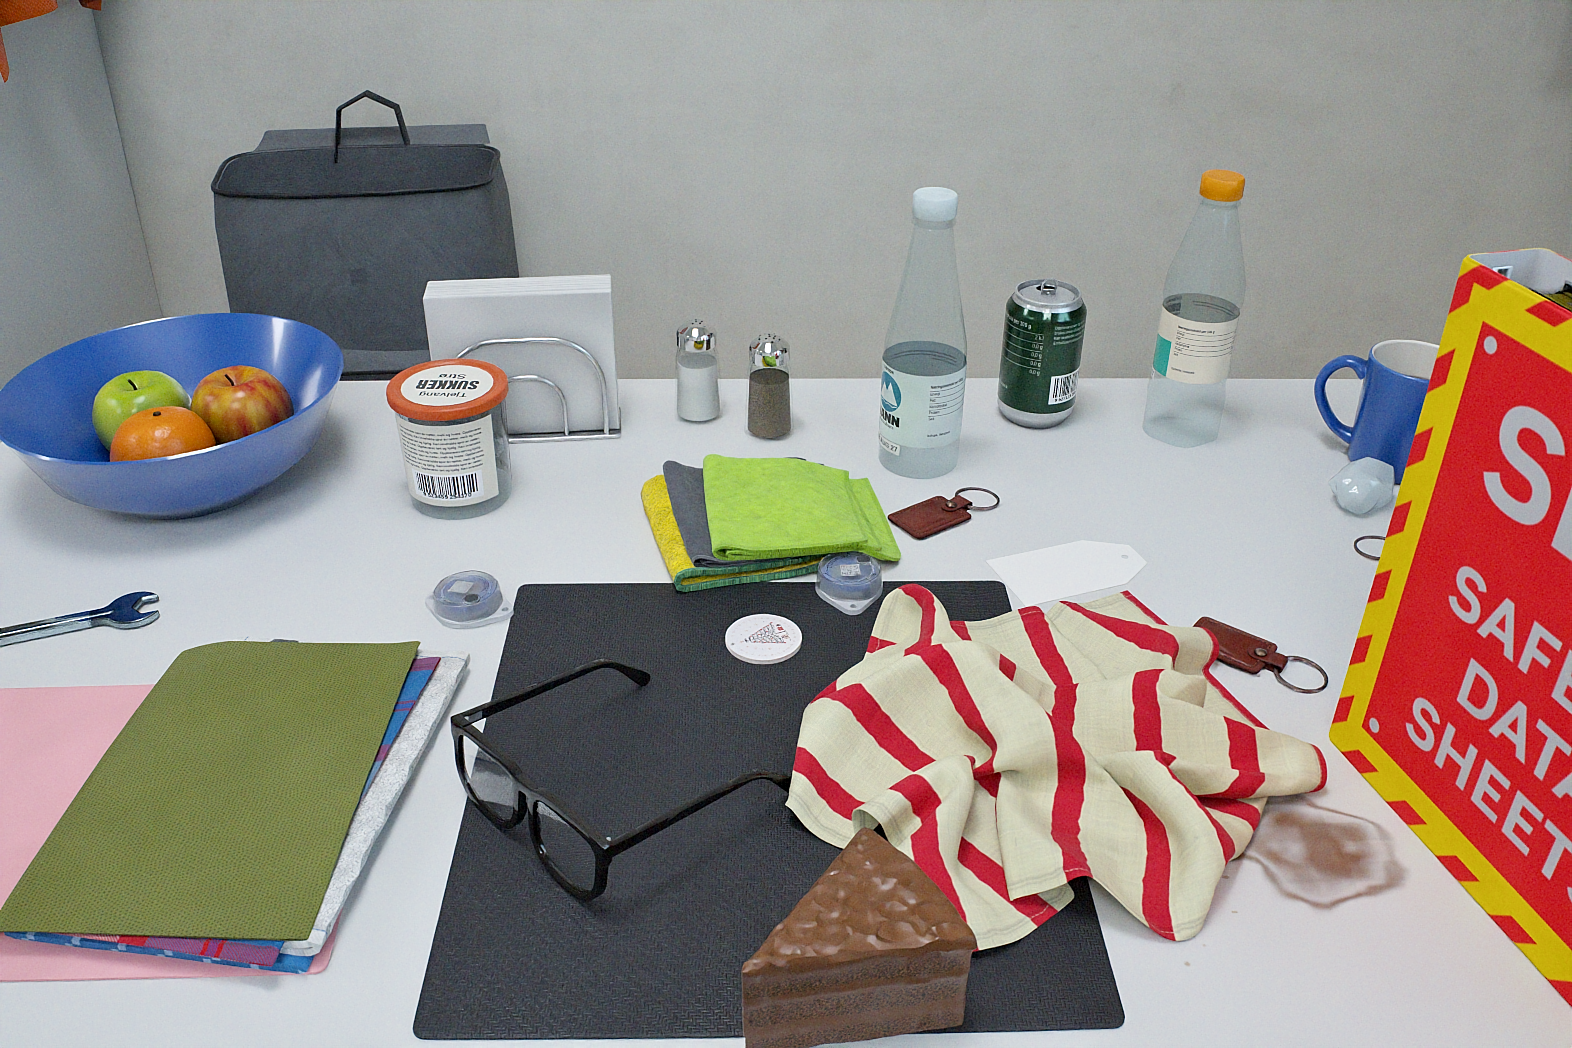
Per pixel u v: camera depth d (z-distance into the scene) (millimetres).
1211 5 1492
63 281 1400
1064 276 1659
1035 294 1117
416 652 859
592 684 854
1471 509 674
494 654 882
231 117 1525
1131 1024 642
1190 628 874
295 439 998
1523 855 667
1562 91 1550
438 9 1471
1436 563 704
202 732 782
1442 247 1651
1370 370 1064
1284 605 938
